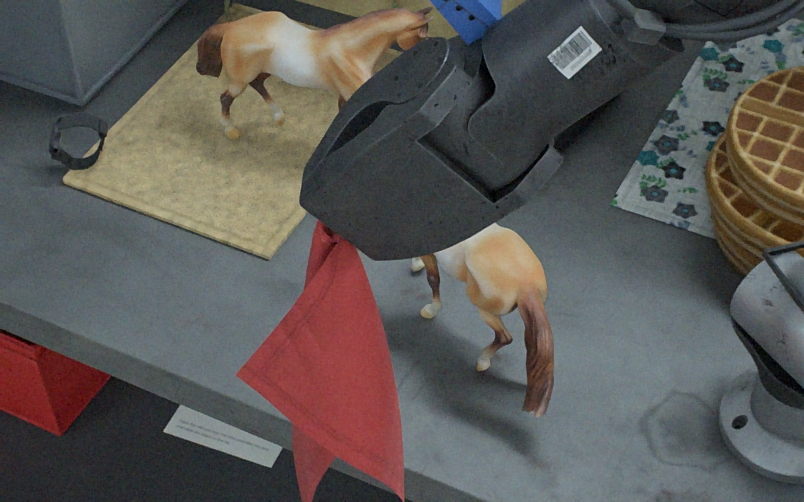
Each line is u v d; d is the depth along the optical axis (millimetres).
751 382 1087
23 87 1384
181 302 1185
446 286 1191
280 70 1226
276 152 1303
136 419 1833
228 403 1124
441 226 780
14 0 1300
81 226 1250
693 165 1282
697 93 1350
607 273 1196
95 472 1777
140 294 1193
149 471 1777
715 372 1121
